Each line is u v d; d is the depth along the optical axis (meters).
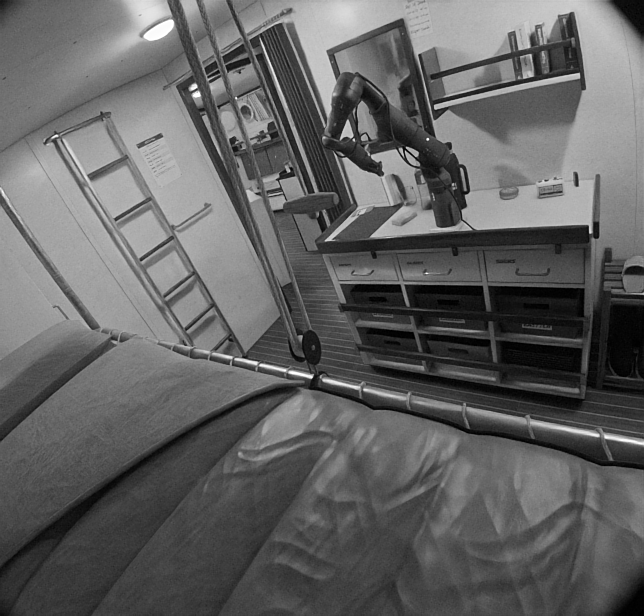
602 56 1.138
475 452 0.320
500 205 1.526
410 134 1.282
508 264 1.388
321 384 0.592
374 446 0.350
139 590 0.301
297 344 0.554
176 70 2.260
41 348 0.843
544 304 1.500
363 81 1.174
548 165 1.486
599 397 1.590
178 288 2.537
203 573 0.300
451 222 1.491
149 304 2.386
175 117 2.428
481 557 0.236
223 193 2.751
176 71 2.266
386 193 1.921
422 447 0.337
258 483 0.353
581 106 1.284
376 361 2.239
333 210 2.183
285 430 0.401
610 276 1.474
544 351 1.583
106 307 2.178
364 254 1.756
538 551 0.226
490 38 1.318
